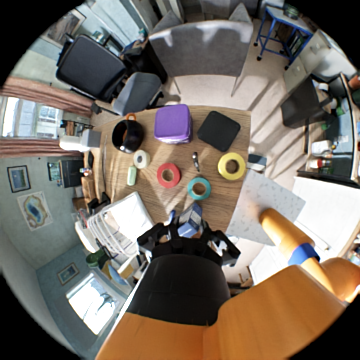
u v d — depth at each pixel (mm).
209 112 189
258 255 913
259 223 280
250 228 294
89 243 504
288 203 231
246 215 291
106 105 1195
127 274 934
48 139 649
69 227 1240
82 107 1062
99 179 369
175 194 255
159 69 594
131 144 217
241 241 969
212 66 381
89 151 359
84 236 498
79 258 1060
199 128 198
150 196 282
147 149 254
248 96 641
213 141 196
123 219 332
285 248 117
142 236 95
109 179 337
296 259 74
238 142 186
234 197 213
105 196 352
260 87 558
